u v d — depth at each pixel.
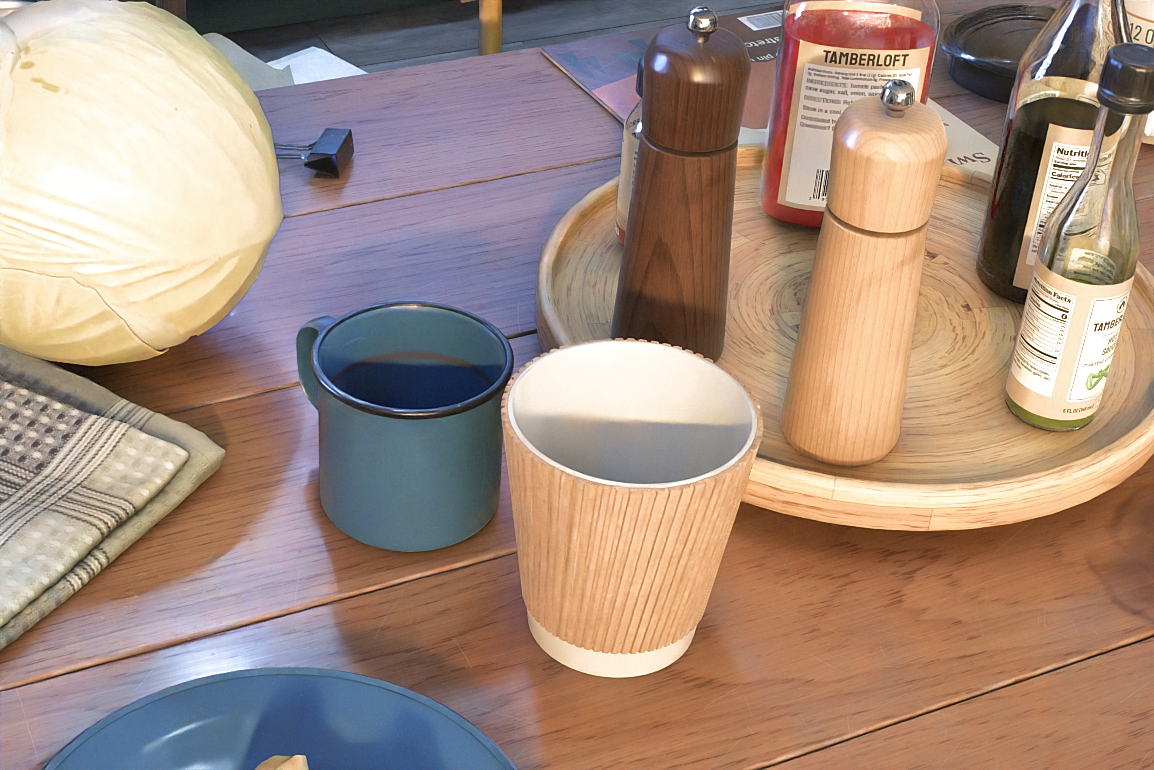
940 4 1.384
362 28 3.018
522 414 0.778
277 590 0.823
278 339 0.979
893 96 0.791
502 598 0.828
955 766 0.763
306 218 1.080
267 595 0.820
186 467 0.868
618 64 1.259
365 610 0.817
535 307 0.979
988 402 0.926
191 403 0.930
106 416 0.894
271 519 0.862
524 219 1.094
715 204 0.876
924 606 0.842
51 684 0.769
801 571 0.856
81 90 0.845
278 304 1.006
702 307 0.904
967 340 0.970
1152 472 0.934
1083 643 0.828
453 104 1.206
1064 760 0.770
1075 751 0.774
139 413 0.895
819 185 1.029
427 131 1.174
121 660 0.783
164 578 0.825
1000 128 1.227
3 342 0.904
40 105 0.839
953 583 0.856
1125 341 0.979
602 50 1.275
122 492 0.843
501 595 0.830
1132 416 0.924
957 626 0.832
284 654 0.791
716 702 0.785
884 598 0.844
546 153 1.161
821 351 0.849
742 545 0.868
